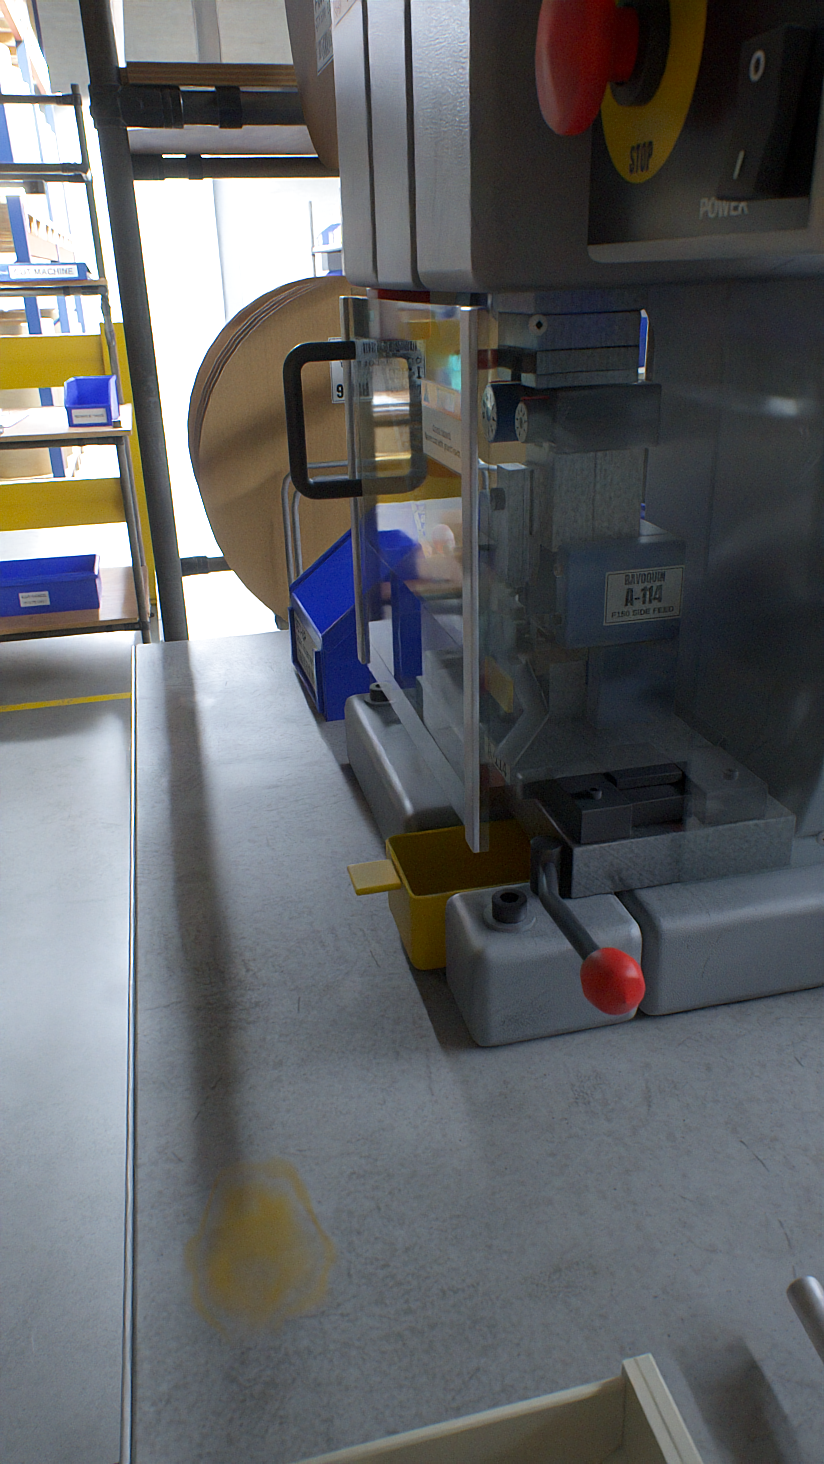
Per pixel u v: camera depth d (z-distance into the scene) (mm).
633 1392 266
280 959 507
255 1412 308
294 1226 366
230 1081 432
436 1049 445
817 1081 423
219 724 775
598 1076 428
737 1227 361
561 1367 317
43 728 3160
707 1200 371
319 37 804
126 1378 319
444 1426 261
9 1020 1917
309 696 821
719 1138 397
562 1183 379
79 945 2124
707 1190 375
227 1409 309
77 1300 1394
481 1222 365
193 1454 298
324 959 506
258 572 1368
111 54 960
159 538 1125
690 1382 313
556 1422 268
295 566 1376
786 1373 315
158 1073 437
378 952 509
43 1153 1625
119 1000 1959
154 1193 381
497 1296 339
